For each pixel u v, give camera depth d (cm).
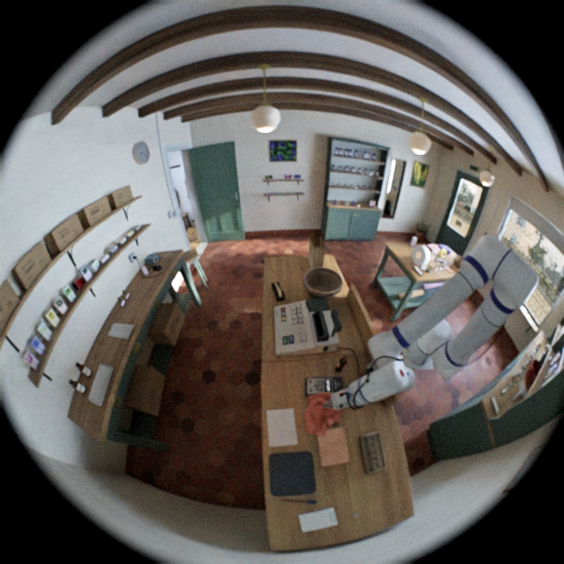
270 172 314.2
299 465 51.3
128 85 49.3
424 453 87.5
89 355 79.7
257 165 303.2
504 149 74.2
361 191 342.5
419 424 113.2
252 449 113.1
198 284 277.8
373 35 23.5
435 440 87.3
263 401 75.3
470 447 47.2
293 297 128.9
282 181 317.4
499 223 166.7
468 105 52.3
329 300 126.2
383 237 406.7
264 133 263.5
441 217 323.5
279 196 347.8
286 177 317.4
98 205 83.4
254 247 363.0
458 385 131.7
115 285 124.5
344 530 21.9
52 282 54.8
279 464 51.8
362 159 277.1
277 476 47.3
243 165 300.6
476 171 185.2
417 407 127.7
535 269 98.1
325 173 319.5
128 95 59.1
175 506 41.1
